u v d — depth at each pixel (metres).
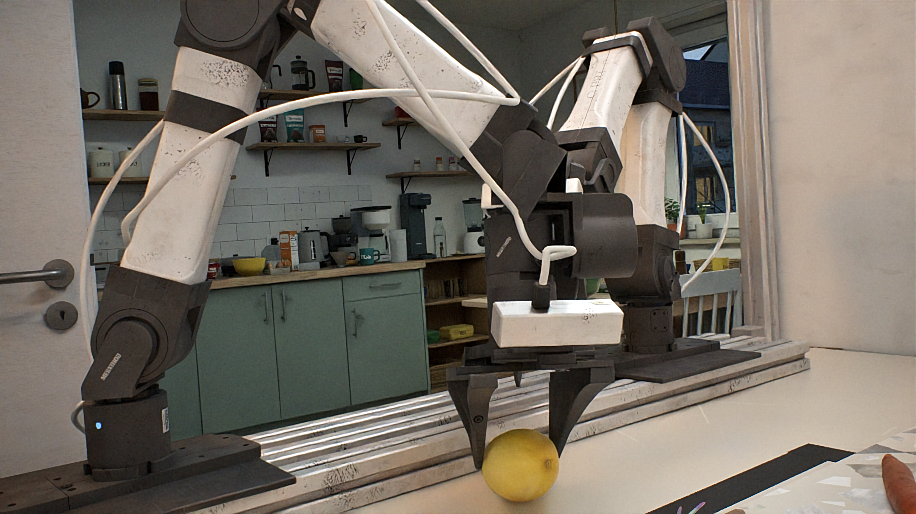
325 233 4.569
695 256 4.520
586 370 0.597
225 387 3.876
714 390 0.953
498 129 0.605
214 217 0.618
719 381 0.971
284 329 4.054
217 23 0.579
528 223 0.621
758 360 1.010
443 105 0.612
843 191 1.200
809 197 1.240
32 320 1.374
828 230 1.222
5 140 1.353
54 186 1.398
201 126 0.597
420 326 4.525
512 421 0.759
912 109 1.104
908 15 1.099
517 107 0.603
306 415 4.187
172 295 0.593
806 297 1.256
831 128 1.206
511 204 0.591
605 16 4.957
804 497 0.611
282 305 4.049
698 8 4.325
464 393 0.642
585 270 0.631
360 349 4.303
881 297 1.161
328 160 4.817
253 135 4.548
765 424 0.826
